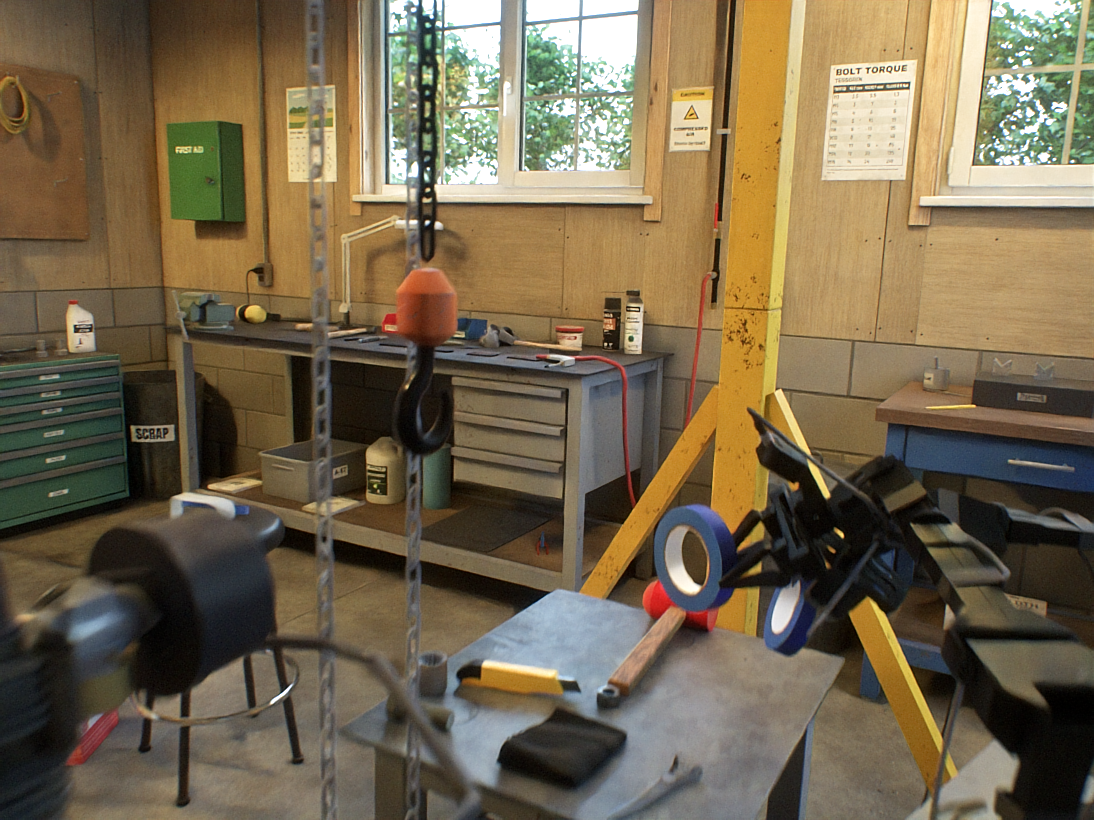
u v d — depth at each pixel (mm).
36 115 4119
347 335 3639
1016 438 2366
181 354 3791
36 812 452
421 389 766
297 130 4200
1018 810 657
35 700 454
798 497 973
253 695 2458
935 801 779
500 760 1053
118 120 4495
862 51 2953
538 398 2959
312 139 695
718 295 3321
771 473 2877
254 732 2398
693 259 3347
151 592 546
